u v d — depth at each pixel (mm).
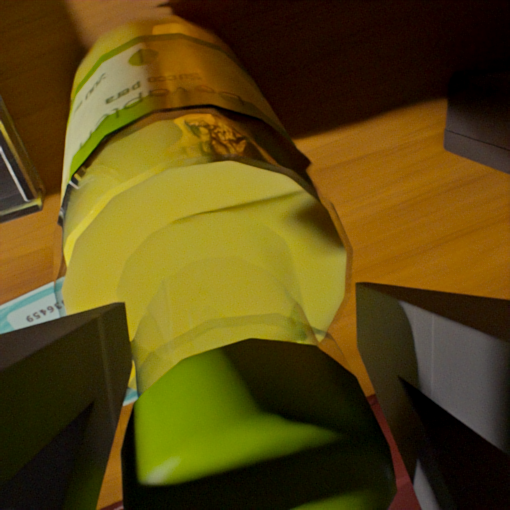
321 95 212
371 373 94
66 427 79
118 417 91
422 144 228
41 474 74
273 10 195
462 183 239
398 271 254
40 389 66
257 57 201
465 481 70
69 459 75
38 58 189
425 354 72
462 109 207
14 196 203
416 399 79
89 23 187
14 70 190
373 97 216
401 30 206
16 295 228
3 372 59
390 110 219
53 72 192
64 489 72
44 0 182
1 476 57
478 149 199
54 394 70
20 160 190
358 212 237
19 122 198
